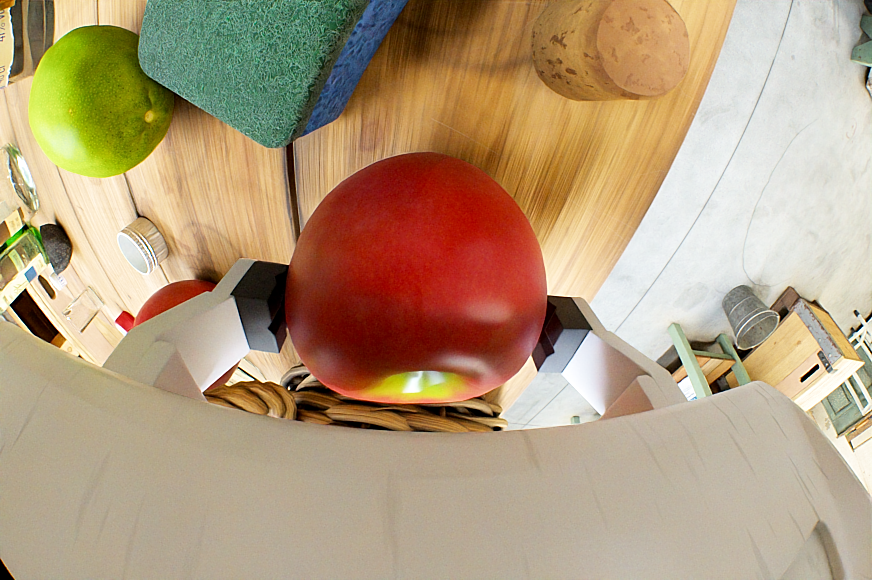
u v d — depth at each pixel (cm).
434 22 6.5
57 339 53.5
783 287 107.2
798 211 79.9
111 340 81.7
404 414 12.3
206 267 13.8
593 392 7.2
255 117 5.6
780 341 104.7
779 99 56.8
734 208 87.8
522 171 9.2
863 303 101.5
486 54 7.0
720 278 110.1
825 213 75.5
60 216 12.7
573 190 9.3
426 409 13.4
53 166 9.3
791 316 100.4
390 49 7.1
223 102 5.3
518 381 17.1
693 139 76.1
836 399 120.9
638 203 9.3
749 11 42.9
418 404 13.2
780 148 67.4
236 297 5.4
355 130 8.7
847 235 77.0
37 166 9.2
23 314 52.1
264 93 5.2
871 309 103.2
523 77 7.3
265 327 5.9
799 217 81.4
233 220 11.5
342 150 9.2
